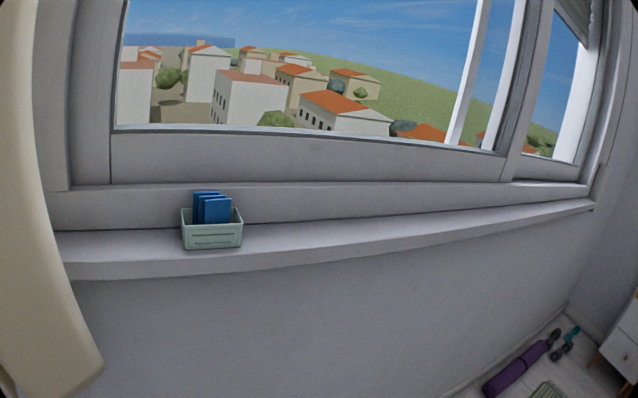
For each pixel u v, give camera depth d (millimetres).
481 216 494
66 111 212
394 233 387
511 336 1217
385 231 387
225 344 415
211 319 383
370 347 589
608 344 1177
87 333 199
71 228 250
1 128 103
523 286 907
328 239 347
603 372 1239
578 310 1720
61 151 218
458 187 467
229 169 321
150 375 385
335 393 638
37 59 172
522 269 815
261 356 461
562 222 846
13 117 109
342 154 372
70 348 178
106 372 348
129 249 258
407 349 676
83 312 296
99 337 320
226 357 430
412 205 437
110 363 344
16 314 129
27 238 136
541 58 460
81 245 241
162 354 376
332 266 430
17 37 93
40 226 146
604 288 1546
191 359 403
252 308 404
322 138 354
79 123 231
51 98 194
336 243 344
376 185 394
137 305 326
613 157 978
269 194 334
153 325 349
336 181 385
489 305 806
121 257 246
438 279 577
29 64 109
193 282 347
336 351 542
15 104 108
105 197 257
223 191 310
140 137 266
